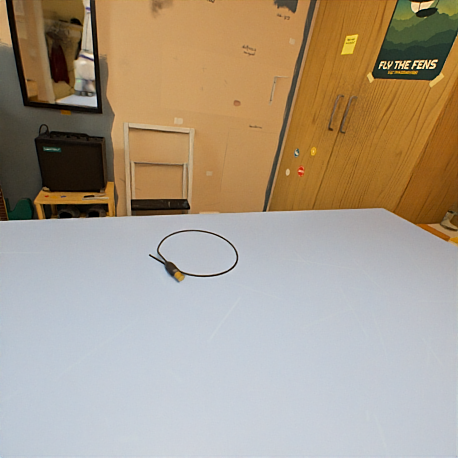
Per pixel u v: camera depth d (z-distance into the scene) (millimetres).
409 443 241
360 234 648
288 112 1635
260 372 284
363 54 1133
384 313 400
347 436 239
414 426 256
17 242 415
